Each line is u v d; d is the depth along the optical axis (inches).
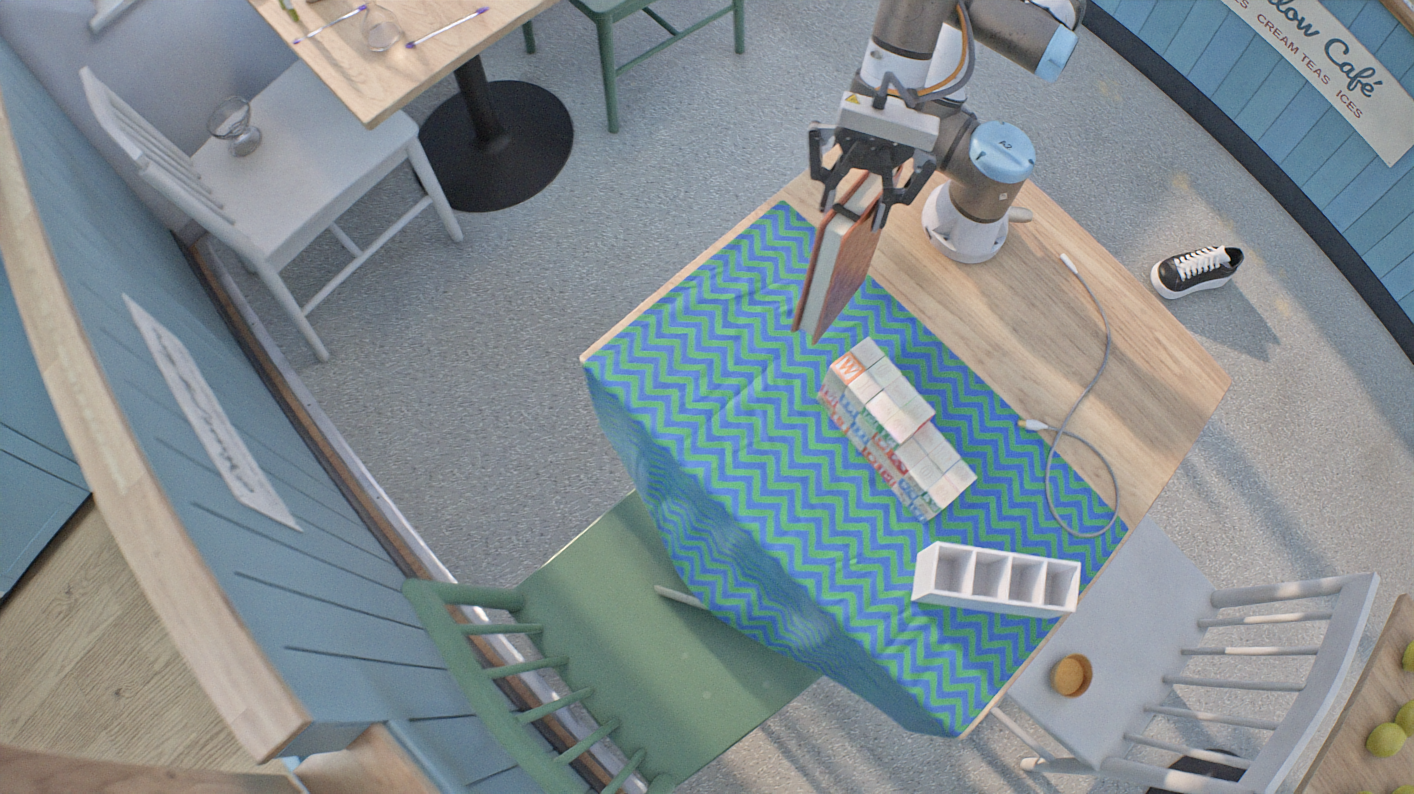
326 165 61.46
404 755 31.74
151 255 57.64
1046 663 49.57
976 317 45.00
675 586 51.34
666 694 49.18
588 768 63.54
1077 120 85.43
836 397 40.71
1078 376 43.94
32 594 66.64
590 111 84.36
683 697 49.13
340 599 41.83
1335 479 71.72
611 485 71.70
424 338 75.98
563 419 73.55
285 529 42.09
